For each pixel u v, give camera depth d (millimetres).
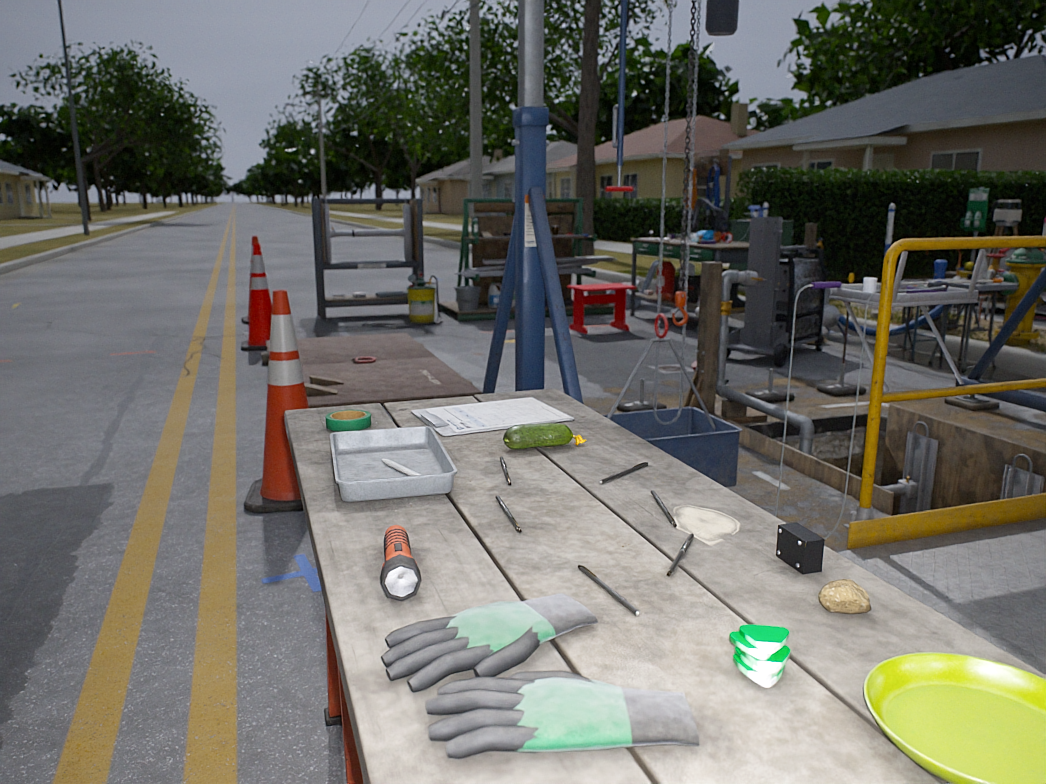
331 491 1382
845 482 3637
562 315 3038
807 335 6857
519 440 1585
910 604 995
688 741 727
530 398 2008
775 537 1192
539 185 3205
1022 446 4026
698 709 791
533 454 1583
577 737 716
